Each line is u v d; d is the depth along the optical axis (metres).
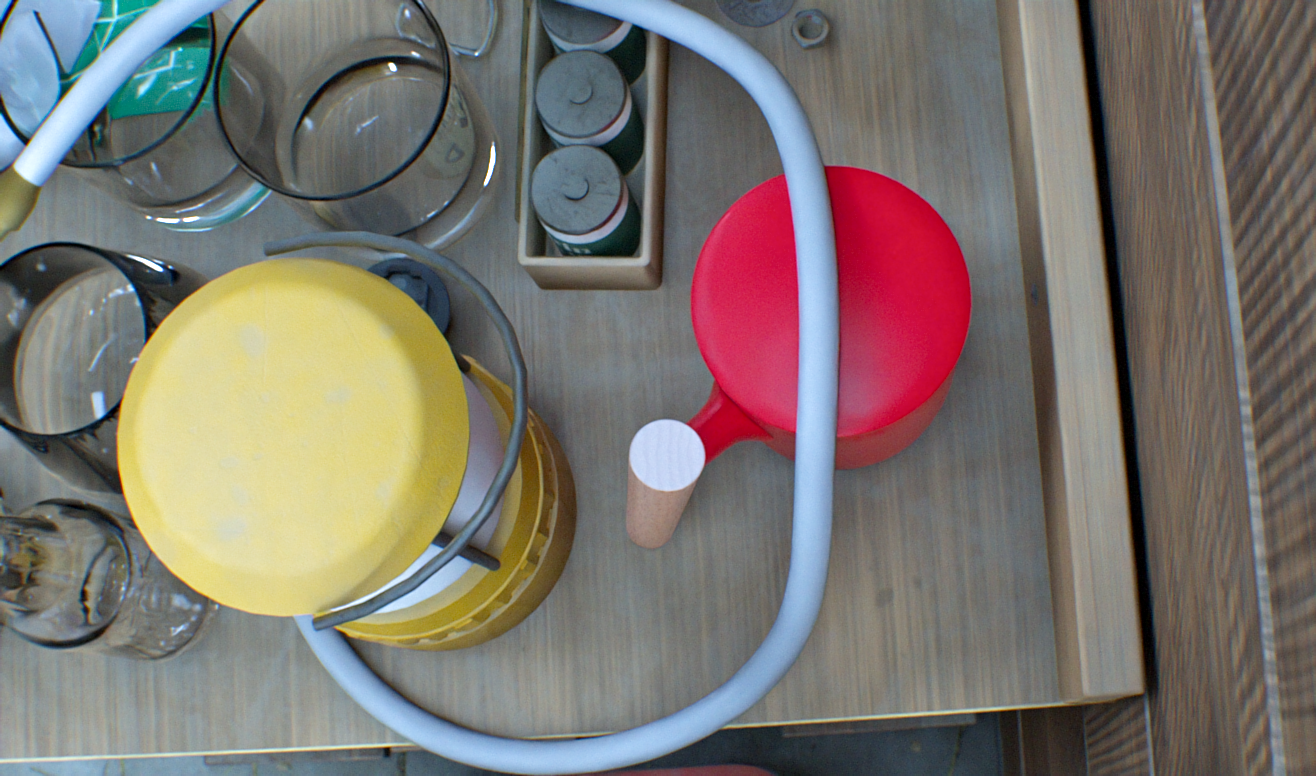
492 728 0.747
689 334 0.766
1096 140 0.701
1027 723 1.261
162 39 0.679
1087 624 0.644
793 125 0.647
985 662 0.734
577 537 0.757
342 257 0.785
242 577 0.553
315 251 0.787
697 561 0.751
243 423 0.553
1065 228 0.667
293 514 0.549
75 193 0.801
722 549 0.751
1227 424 0.489
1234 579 0.493
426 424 0.554
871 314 0.638
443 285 0.762
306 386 0.554
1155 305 0.593
